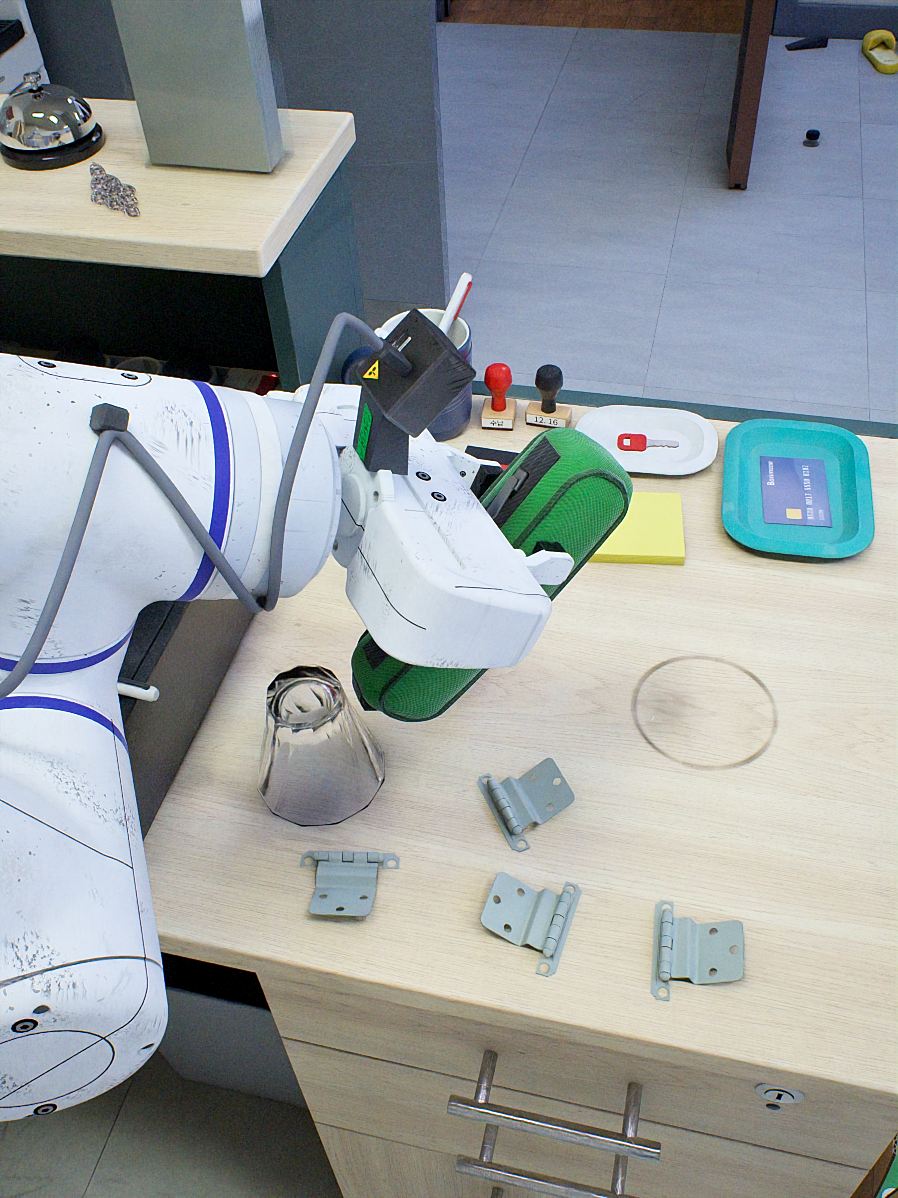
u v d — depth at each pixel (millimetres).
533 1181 789
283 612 867
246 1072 1278
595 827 721
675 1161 806
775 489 932
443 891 694
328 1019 767
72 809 439
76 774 453
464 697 800
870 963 649
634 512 913
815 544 872
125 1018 403
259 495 473
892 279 2555
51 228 818
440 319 990
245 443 473
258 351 1079
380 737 779
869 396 2256
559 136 3156
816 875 690
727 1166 788
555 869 701
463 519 546
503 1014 647
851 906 674
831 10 3501
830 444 966
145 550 455
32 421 424
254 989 1442
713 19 3721
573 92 3362
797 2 3508
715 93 3309
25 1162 1313
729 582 867
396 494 546
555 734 774
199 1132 1327
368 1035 770
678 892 686
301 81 1937
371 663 633
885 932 662
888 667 801
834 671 801
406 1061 789
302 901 694
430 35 1830
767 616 840
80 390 443
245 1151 1310
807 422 977
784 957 654
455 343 998
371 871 699
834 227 2731
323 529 495
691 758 754
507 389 988
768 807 725
